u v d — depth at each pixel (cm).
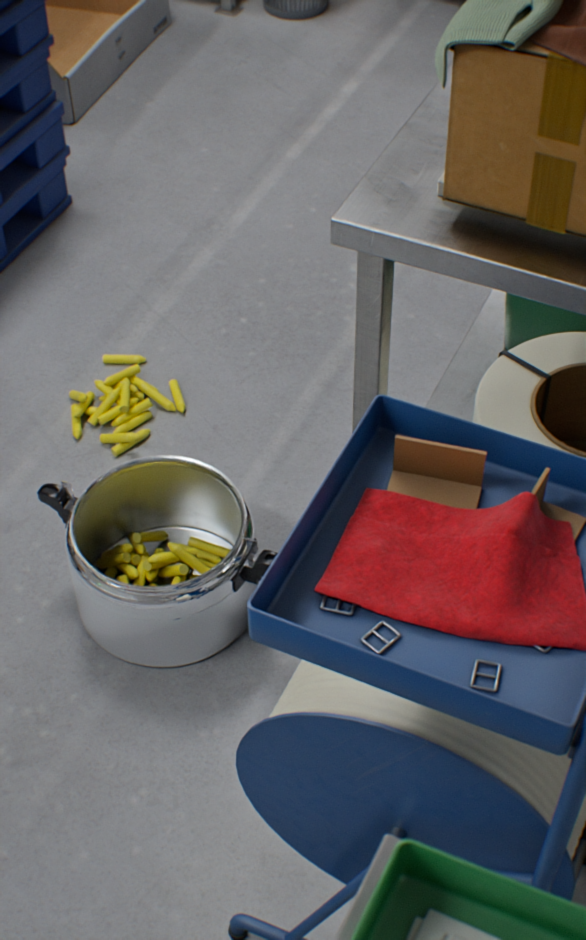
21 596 211.4
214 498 212.5
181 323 260.2
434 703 105.7
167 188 294.8
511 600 111.8
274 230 282.4
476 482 123.2
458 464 122.0
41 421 240.7
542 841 125.4
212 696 197.3
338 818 141.7
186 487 213.4
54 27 353.9
